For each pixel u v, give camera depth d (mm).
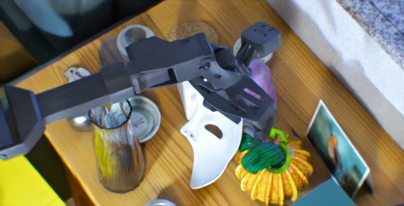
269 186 1582
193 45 1364
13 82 1961
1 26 2163
